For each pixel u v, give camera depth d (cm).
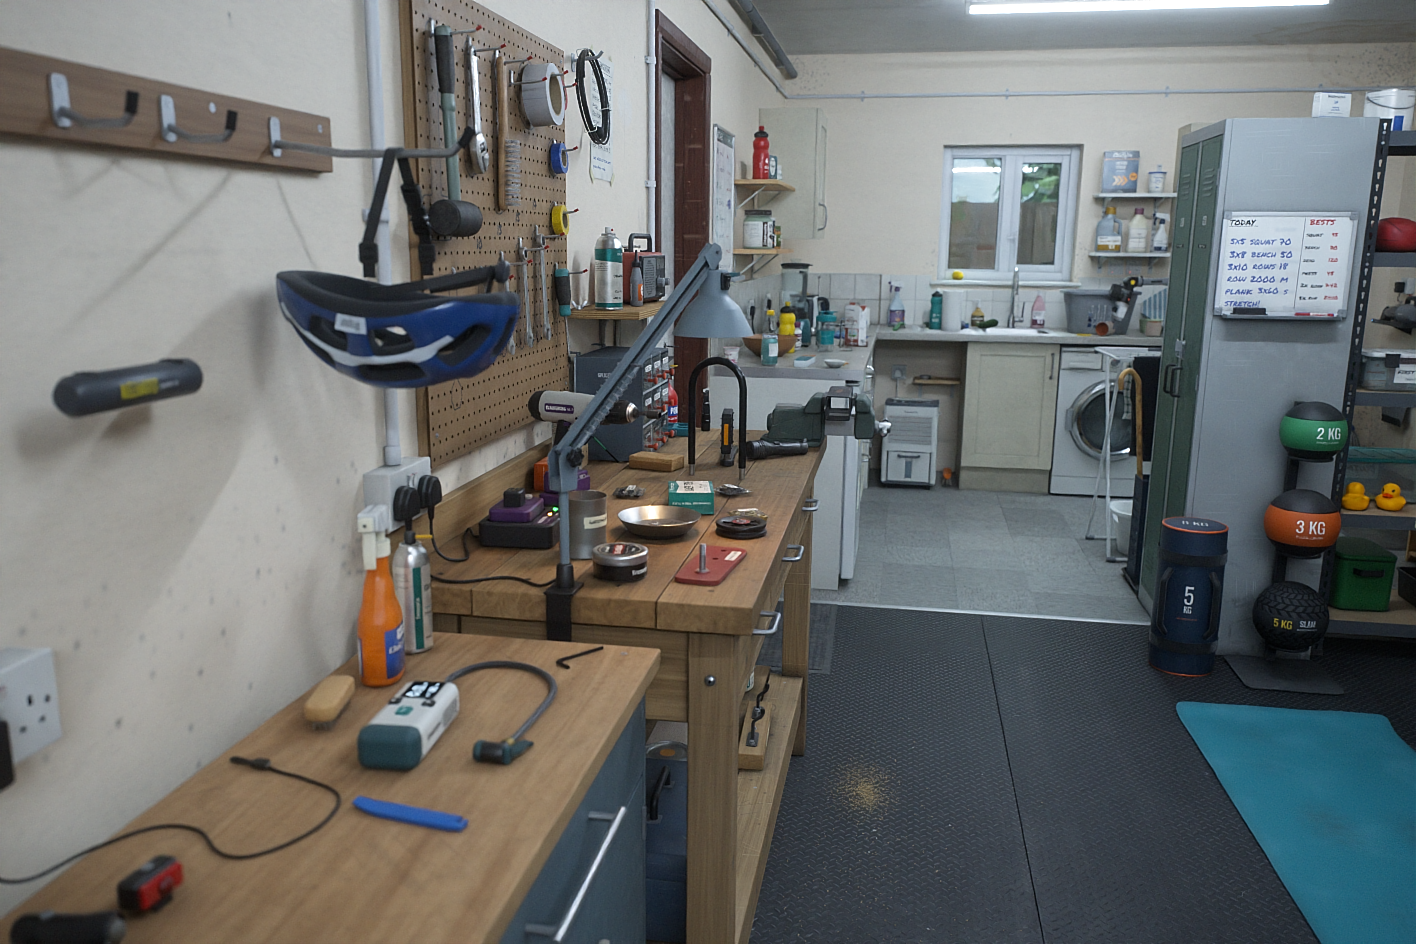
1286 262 358.7
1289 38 598.2
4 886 99.5
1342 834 269.3
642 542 188.4
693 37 387.5
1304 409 347.6
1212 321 367.3
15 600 99.3
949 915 236.6
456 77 182.9
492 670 144.9
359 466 161.5
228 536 130.6
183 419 121.4
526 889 99.6
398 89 168.2
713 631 156.8
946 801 285.0
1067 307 630.4
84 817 109.1
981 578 475.6
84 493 107.1
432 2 172.5
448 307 124.5
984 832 270.1
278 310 138.8
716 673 161.2
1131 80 634.8
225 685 131.4
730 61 466.7
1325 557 382.5
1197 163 387.6
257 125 129.4
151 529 117.0
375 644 137.4
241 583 133.6
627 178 306.4
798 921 234.0
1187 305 392.2
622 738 142.0
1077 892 245.4
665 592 161.5
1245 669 373.1
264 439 137.0
